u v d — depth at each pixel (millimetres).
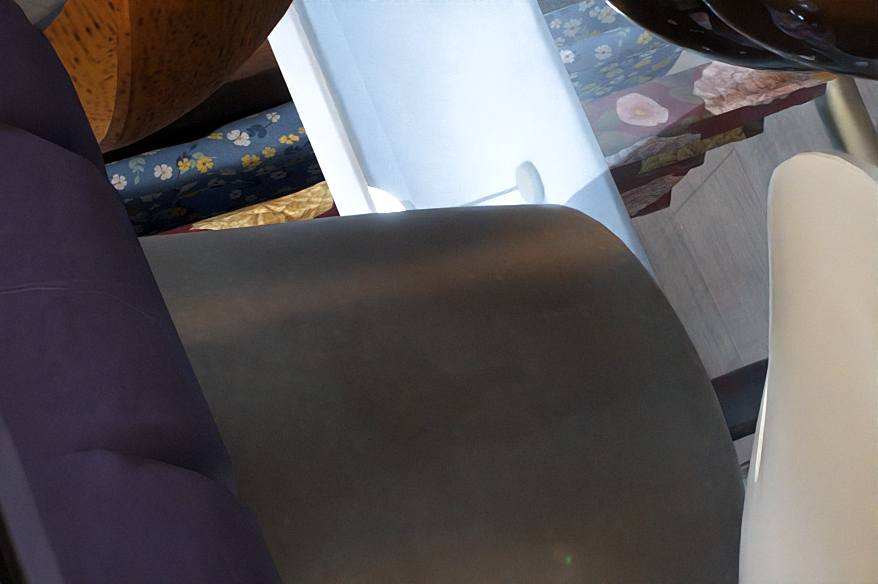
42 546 68
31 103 79
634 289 313
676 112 1579
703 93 1592
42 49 82
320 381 286
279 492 276
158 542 70
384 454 284
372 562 279
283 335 289
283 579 272
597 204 428
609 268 315
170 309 288
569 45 1567
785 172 204
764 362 1542
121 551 69
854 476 193
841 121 1812
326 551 276
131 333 75
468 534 286
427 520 284
